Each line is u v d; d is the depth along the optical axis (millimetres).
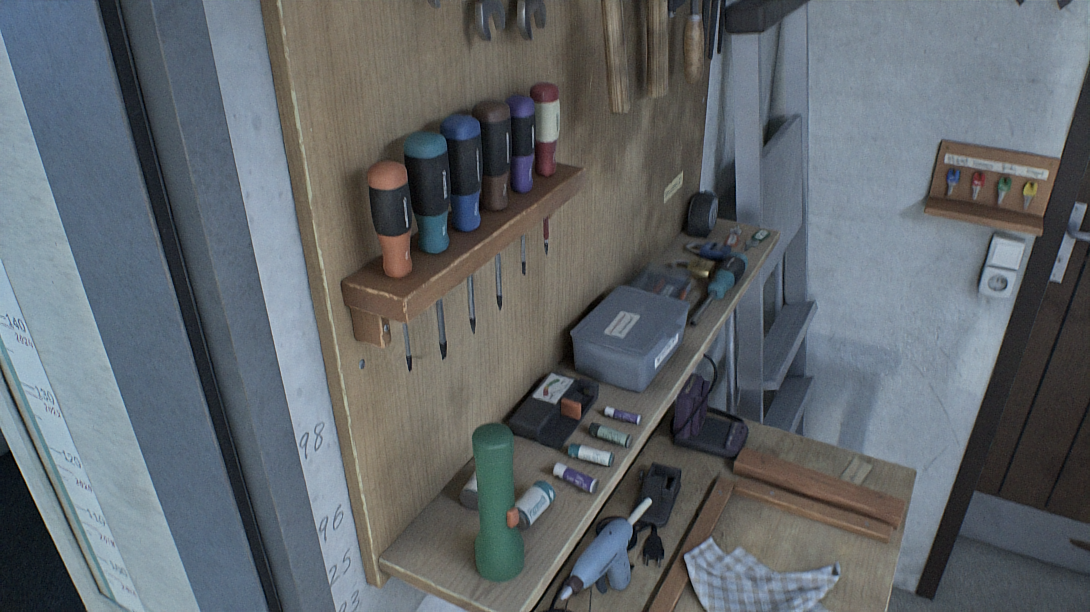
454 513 800
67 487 1019
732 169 1630
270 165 542
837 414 2087
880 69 1652
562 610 1164
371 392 679
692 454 1485
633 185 1106
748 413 1665
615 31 799
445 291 628
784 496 1363
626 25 958
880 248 1829
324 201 572
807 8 1606
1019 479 2214
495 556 710
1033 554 2296
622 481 1427
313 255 585
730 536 1309
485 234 674
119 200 499
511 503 693
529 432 888
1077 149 1527
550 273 937
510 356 897
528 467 857
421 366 739
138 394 611
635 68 1014
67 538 1104
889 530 1289
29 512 2541
